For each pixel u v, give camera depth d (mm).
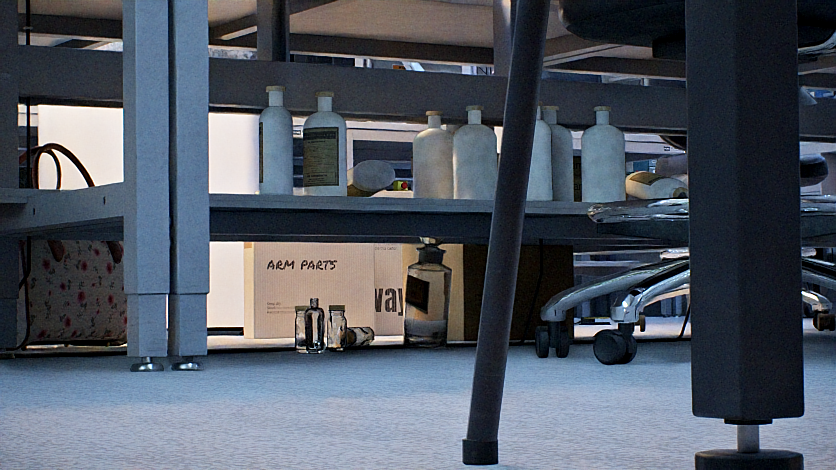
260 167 3280
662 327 6901
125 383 2224
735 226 879
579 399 1736
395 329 5619
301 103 3719
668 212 2765
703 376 898
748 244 878
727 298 883
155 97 2642
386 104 3821
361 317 5469
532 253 4733
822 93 9616
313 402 1733
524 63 995
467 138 3642
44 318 4069
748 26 883
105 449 1179
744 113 880
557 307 3057
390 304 5614
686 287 5846
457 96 3911
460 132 3648
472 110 3662
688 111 910
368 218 3656
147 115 2634
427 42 4990
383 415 1514
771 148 888
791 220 893
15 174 3395
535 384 2074
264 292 5308
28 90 3427
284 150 3279
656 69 5403
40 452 1159
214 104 3623
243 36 4720
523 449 1142
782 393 886
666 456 1078
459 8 4425
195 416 1528
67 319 4142
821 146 9173
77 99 3511
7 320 3380
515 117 1001
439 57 5021
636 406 1607
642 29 2903
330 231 3611
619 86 4132
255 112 3801
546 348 3070
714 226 892
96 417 1529
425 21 4622
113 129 5989
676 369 2497
